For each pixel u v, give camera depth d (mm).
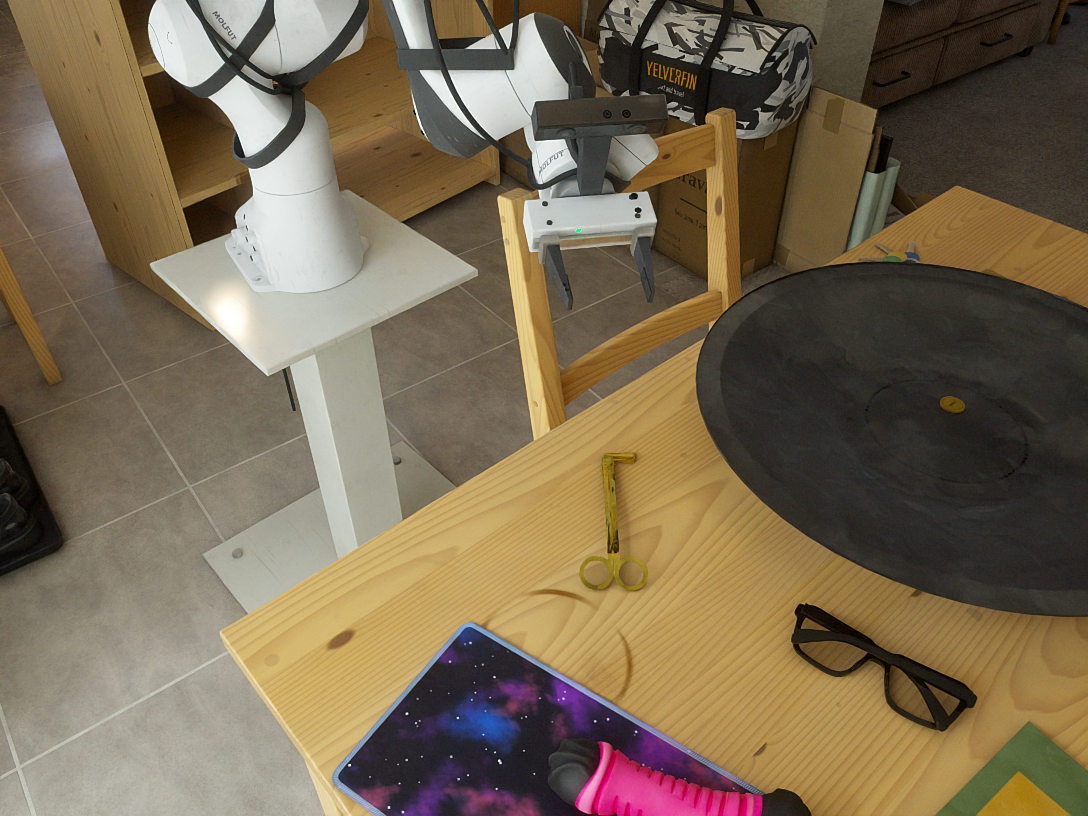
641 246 874
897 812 600
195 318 2316
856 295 975
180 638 1571
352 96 2525
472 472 1887
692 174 2331
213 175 2146
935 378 907
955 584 663
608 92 2371
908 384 900
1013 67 3709
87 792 1359
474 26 2605
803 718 653
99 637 1573
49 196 2851
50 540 1740
